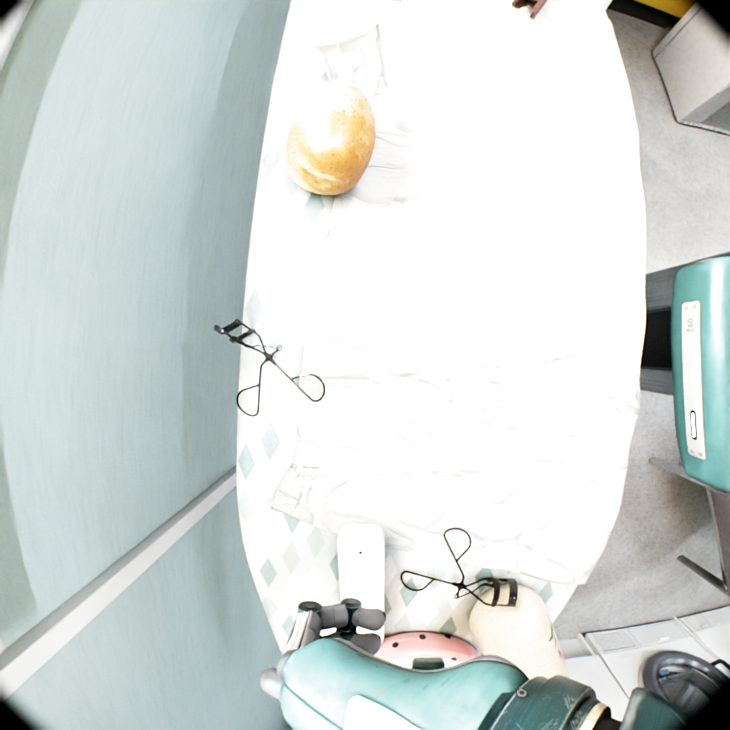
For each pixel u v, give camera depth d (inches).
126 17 6.71
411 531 9.49
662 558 41.60
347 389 9.48
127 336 10.22
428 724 2.81
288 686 4.04
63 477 7.58
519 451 9.09
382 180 9.09
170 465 13.20
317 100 6.80
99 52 6.37
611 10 37.55
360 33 6.35
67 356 7.74
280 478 9.87
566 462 8.93
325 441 9.61
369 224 9.20
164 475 12.75
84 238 7.82
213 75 12.30
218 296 16.61
